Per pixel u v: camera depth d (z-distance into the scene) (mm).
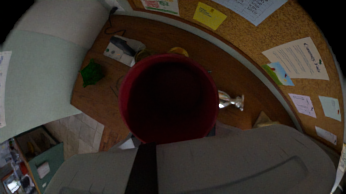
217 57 392
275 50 160
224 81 423
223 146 58
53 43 206
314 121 195
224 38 284
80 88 490
